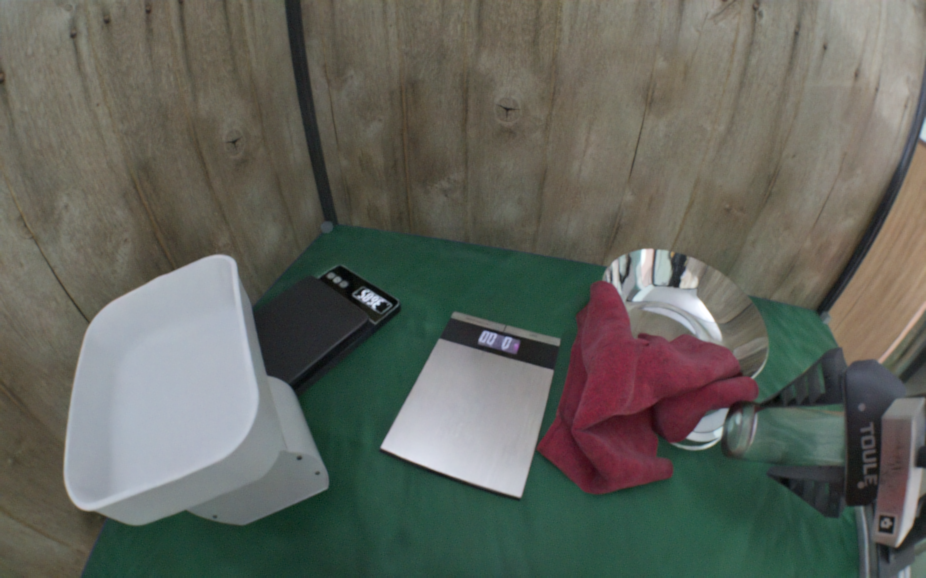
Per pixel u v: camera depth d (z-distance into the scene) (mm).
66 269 198
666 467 294
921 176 312
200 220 382
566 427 347
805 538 209
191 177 351
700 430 327
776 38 270
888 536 53
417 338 476
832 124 299
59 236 185
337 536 274
